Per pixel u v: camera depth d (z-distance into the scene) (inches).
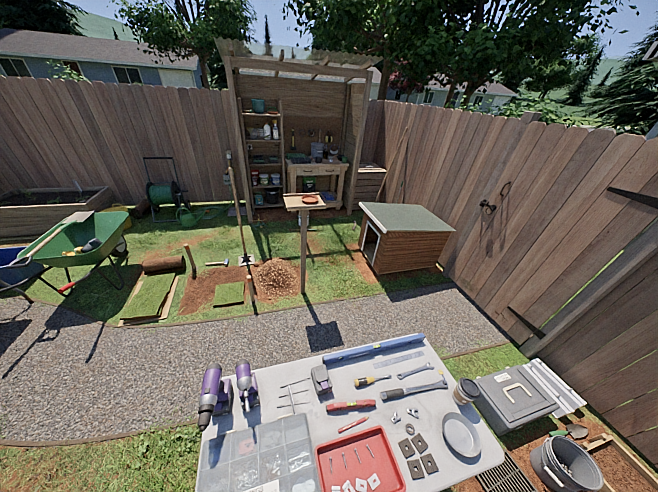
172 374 69.63
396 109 143.87
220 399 36.94
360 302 97.85
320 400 40.44
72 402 62.05
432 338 85.20
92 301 89.72
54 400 62.36
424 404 40.92
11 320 81.06
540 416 60.70
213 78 1205.87
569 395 67.93
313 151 151.05
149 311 84.02
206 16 515.96
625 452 57.75
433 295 103.94
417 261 112.01
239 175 159.54
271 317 88.80
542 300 74.05
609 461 57.33
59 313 84.55
